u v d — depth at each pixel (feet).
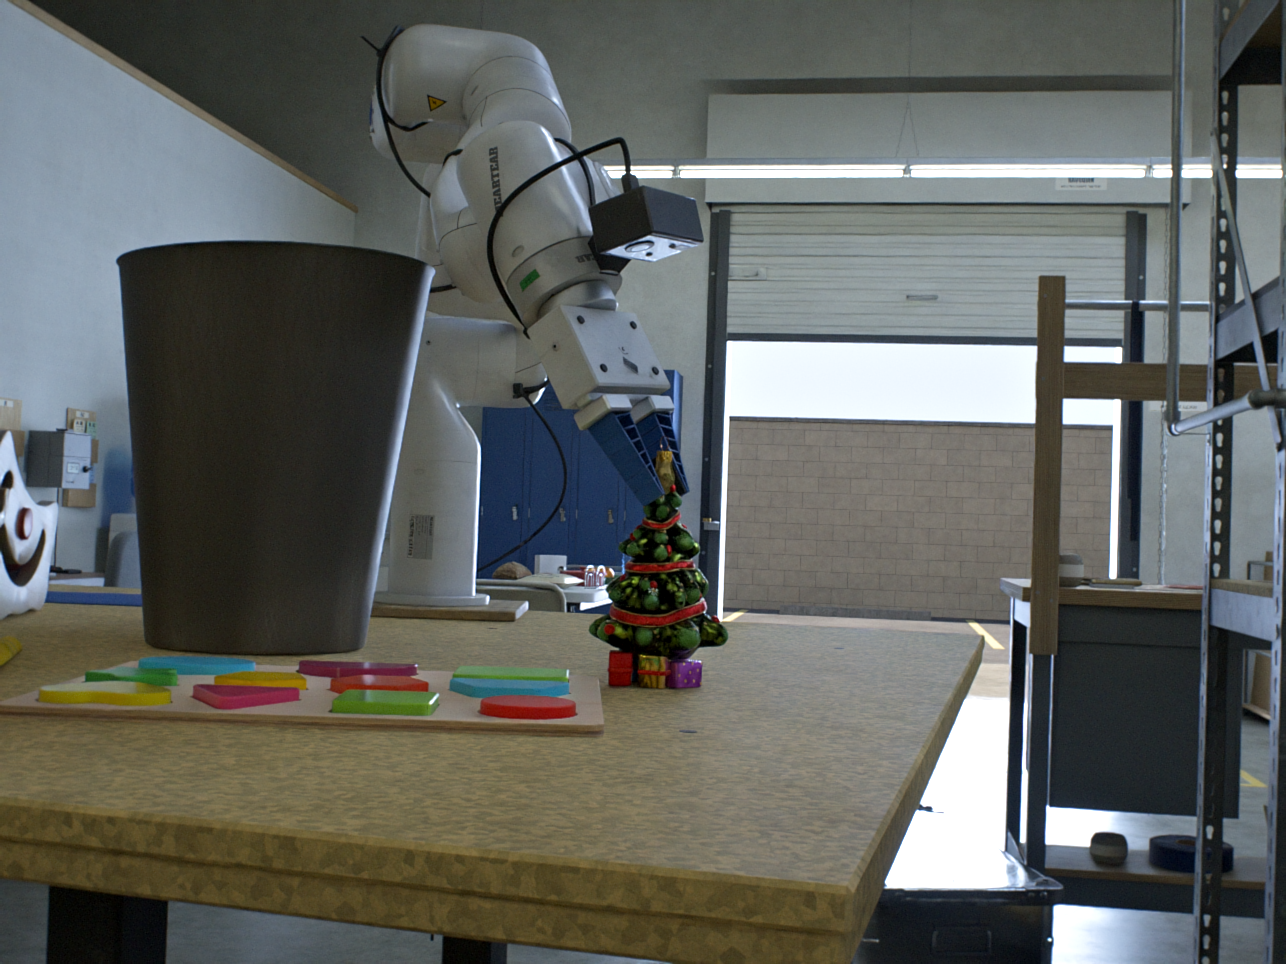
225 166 25.357
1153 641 11.125
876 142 28.817
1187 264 28.667
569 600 18.561
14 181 19.188
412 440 5.038
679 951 1.436
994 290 29.049
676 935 1.437
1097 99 28.134
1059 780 11.223
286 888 1.555
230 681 2.585
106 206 21.506
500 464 29.533
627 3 30.804
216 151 24.995
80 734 2.128
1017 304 28.975
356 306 3.398
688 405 30.220
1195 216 28.679
